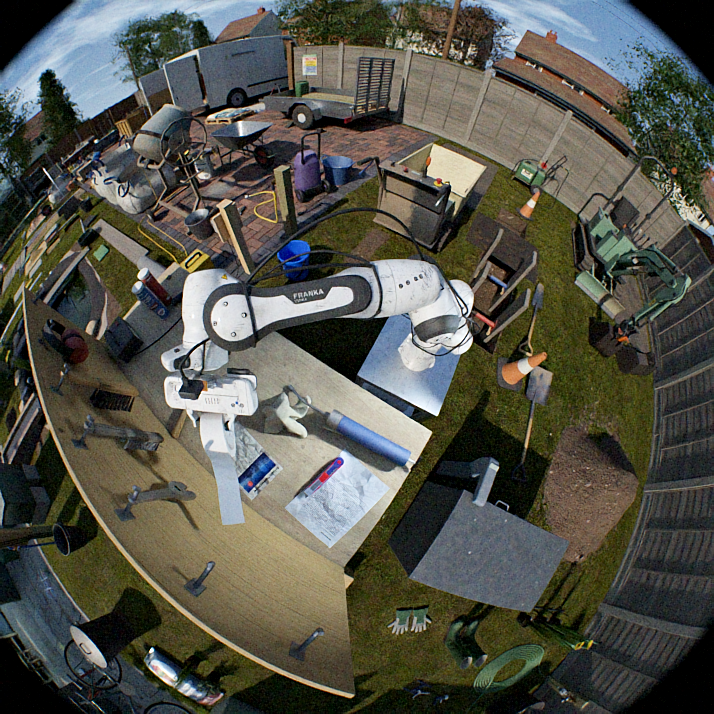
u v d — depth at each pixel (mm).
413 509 1370
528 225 2778
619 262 1911
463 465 1265
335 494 756
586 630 753
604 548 1215
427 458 1614
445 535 921
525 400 1809
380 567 1311
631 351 1810
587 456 1450
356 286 368
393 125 3889
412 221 1878
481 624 1066
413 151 3325
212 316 305
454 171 2234
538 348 1998
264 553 491
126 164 2202
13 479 706
